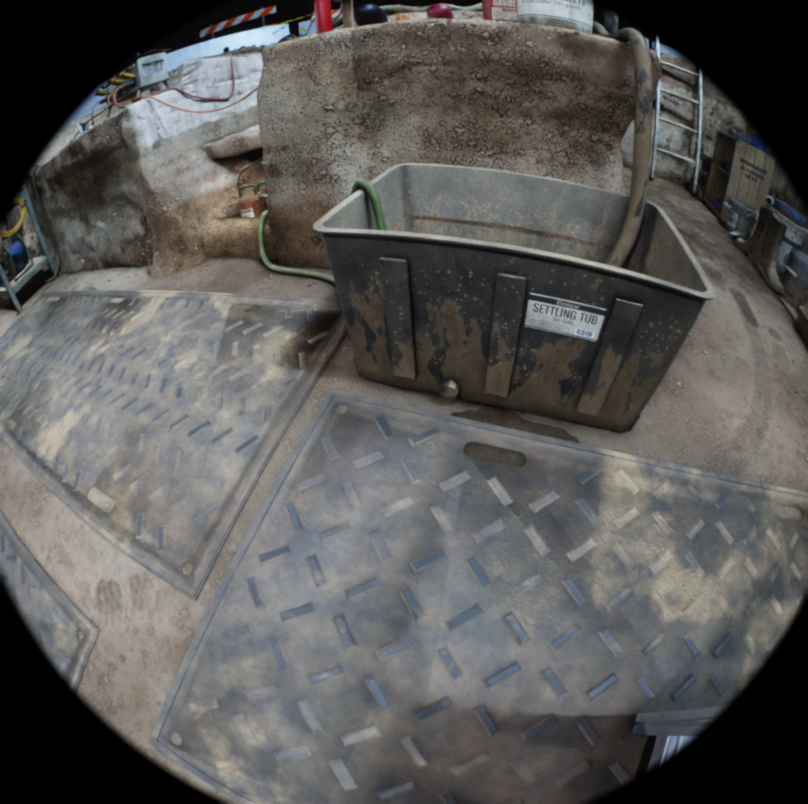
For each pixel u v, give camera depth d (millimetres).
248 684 494
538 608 577
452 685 500
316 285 1274
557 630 546
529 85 747
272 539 686
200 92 1280
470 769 392
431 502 731
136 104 998
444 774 389
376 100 907
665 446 779
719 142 1742
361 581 631
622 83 627
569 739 406
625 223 830
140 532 678
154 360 1066
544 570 623
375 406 896
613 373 681
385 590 619
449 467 781
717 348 1006
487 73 748
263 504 734
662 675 448
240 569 642
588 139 838
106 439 858
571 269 567
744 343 1026
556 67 665
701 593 532
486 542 670
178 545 669
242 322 1151
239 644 544
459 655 535
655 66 547
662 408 853
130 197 1360
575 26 587
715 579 546
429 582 626
